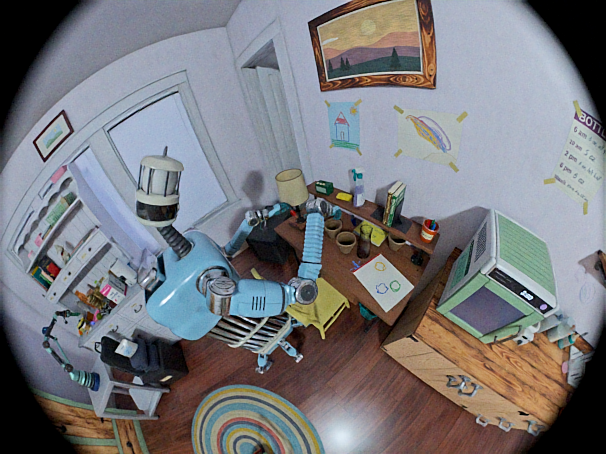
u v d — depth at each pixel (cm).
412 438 38.7
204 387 90.7
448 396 47.0
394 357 84.6
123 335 72.7
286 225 121.1
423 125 46.1
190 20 42.8
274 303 43.7
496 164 29.5
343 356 104.0
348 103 65.5
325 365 101.4
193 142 119.7
